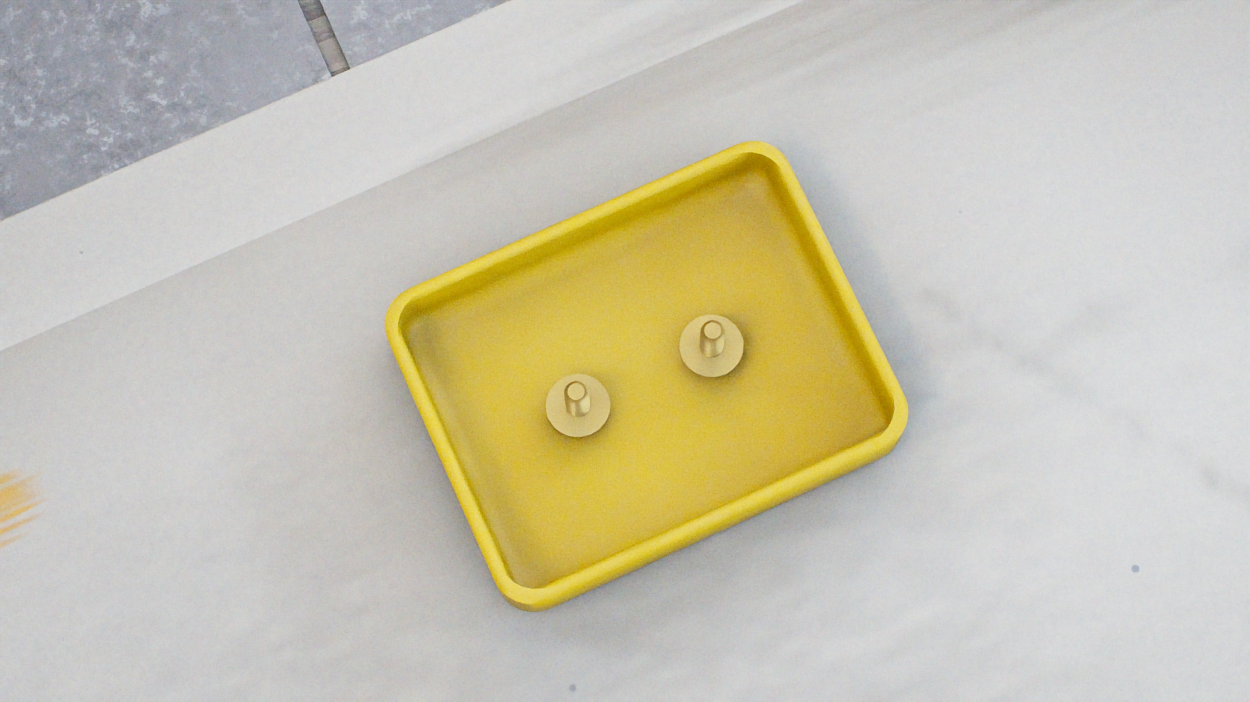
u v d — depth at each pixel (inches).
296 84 56.83
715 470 20.20
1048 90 21.10
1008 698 19.82
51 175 56.38
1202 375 20.46
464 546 20.20
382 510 20.28
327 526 20.26
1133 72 21.13
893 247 20.77
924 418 20.40
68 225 20.94
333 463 20.39
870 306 20.65
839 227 20.82
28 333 20.70
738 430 20.28
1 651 20.04
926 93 21.11
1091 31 21.23
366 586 20.13
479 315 20.56
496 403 20.37
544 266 20.61
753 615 20.02
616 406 20.35
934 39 21.23
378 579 20.14
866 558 20.12
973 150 20.97
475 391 20.40
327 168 21.02
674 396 20.36
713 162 20.32
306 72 56.90
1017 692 19.83
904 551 20.13
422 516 20.26
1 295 20.79
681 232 20.71
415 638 20.02
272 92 56.79
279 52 57.03
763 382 20.38
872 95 21.11
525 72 21.21
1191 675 19.84
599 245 20.65
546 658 19.96
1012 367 20.50
